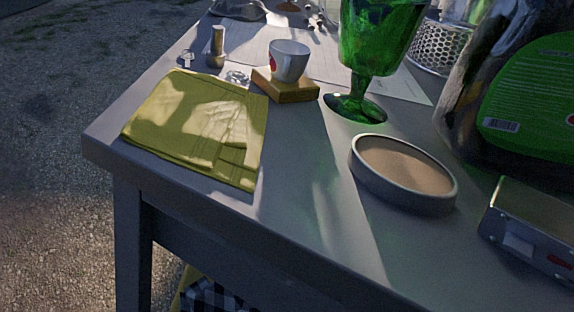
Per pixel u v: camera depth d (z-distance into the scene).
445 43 0.437
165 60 0.490
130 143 0.316
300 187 0.264
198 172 0.280
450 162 0.288
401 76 0.434
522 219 0.206
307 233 0.226
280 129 0.334
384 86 0.410
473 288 0.193
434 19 0.433
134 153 0.303
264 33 0.591
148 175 0.288
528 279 0.197
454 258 0.209
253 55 0.502
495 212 0.215
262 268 0.265
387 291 0.192
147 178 0.290
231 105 0.362
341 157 0.295
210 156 0.292
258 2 0.691
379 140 0.293
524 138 0.258
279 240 0.226
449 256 0.210
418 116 0.352
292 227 0.231
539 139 0.254
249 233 0.240
